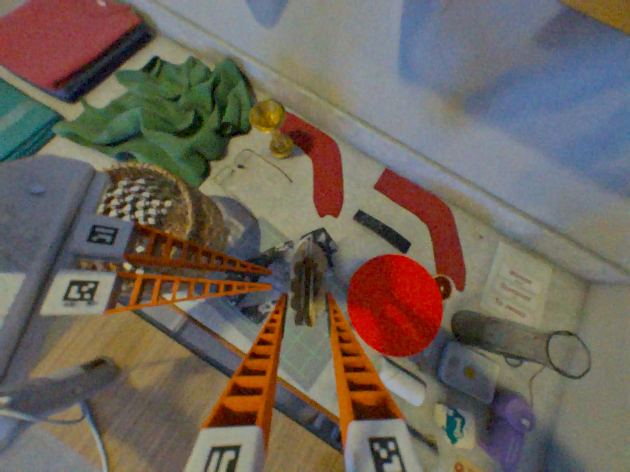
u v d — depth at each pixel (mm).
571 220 449
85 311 107
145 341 607
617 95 273
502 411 426
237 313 468
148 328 615
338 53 419
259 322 460
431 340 399
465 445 396
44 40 544
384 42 362
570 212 436
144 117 471
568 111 310
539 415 466
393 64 382
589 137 322
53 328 1214
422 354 470
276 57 507
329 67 455
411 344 394
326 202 545
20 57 526
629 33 167
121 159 533
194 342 1248
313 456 571
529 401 472
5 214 99
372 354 471
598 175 356
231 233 512
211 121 546
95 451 541
